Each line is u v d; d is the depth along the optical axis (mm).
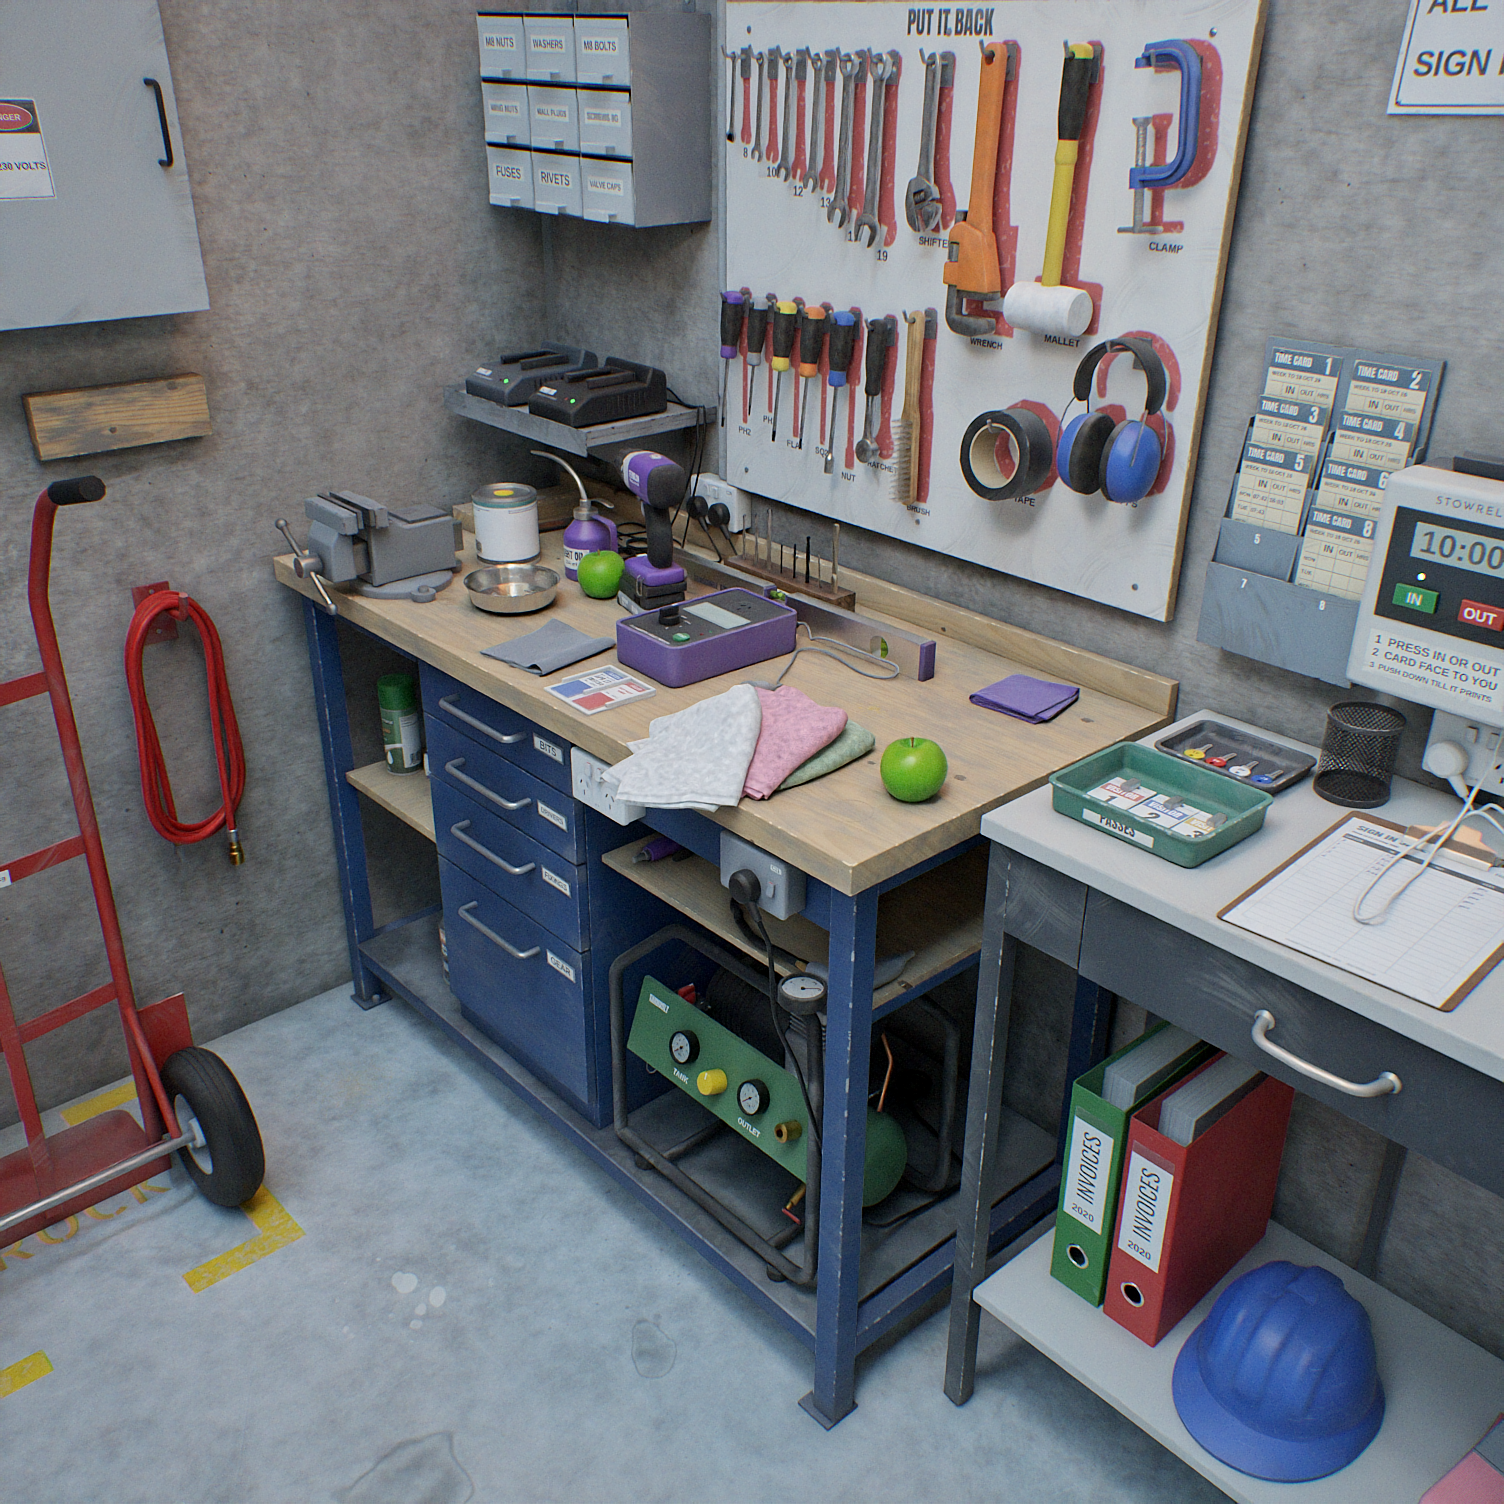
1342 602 1702
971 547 2124
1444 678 1582
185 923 2701
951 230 1924
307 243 2429
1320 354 1690
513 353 2603
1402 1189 1951
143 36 2071
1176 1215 1809
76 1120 2624
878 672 2105
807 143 2134
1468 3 1493
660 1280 2290
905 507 2197
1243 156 1701
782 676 2091
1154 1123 1863
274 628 2618
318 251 2445
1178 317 1777
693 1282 2286
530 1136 2580
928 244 2024
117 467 2349
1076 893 1631
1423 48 1531
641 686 2043
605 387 2441
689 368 2529
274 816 2746
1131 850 1613
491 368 2576
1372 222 1616
